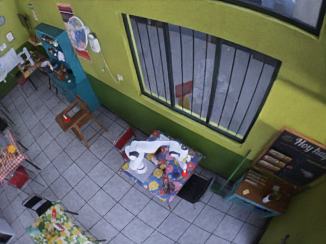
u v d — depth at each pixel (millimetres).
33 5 3246
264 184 1675
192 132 2298
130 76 2408
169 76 1974
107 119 3907
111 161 3213
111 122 3838
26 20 4134
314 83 820
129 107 3129
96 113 4063
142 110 2857
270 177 1733
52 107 4395
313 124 956
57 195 2765
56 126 3954
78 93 3577
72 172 3113
